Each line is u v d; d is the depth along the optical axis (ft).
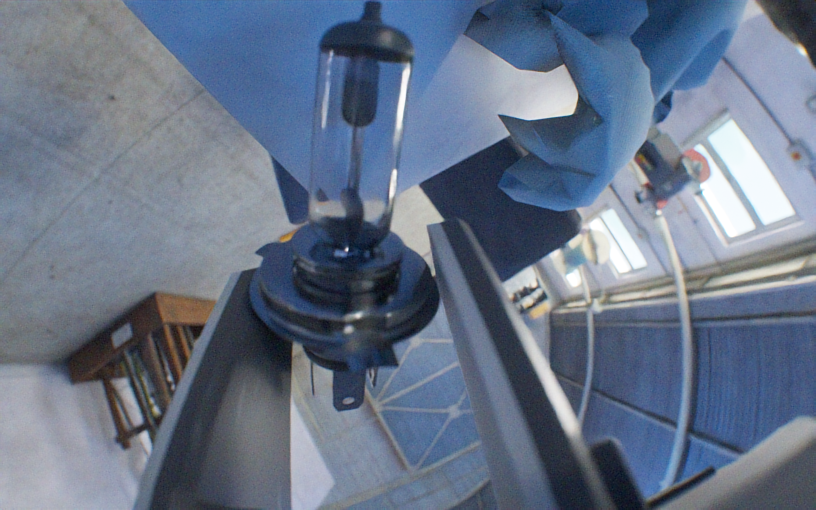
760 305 5.668
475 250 0.192
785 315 4.862
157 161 3.031
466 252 0.192
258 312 0.184
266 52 0.402
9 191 1.967
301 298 0.180
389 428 22.827
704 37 0.488
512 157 2.118
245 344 0.178
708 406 7.200
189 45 0.326
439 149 0.957
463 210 2.914
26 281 2.921
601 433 12.916
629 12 0.474
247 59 0.395
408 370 23.874
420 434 22.471
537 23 0.341
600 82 0.347
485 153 2.305
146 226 3.761
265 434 0.165
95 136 2.278
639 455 9.587
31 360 4.367
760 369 5.467
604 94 0.359
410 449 22.258
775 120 4.642
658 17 0.558
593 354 16.145
